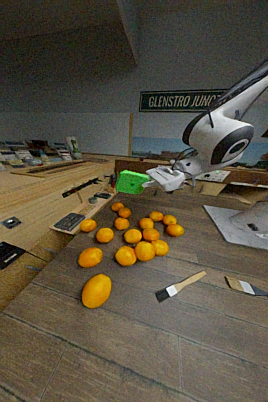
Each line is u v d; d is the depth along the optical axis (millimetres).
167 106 1058
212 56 813
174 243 391
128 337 195
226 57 801
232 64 816
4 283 382
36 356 173
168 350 185
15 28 903
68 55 989
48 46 979
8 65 1145
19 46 1024
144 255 279
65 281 267
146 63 912
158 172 359
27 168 571
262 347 194
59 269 291
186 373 167
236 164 1105
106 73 1011
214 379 164
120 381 159
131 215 531
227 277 290
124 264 283
